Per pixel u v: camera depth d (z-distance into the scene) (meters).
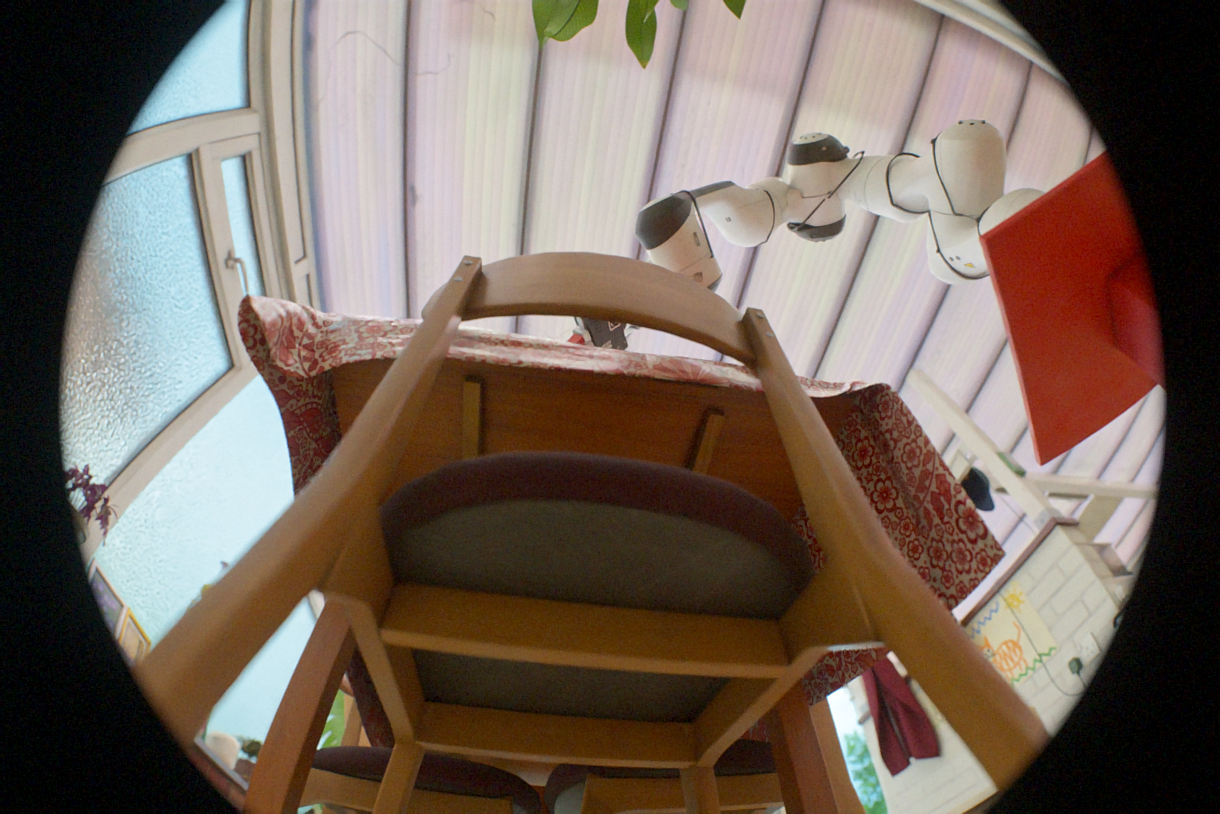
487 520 0.339
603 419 0.688
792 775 0.558
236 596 0.194
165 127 1.056
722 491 0.353
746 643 0.387
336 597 0.283
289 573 0.226
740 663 0.371
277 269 1.759
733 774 0.644
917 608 0.275
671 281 0.601
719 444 0.717
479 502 0.336
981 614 1.708
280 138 1.623
